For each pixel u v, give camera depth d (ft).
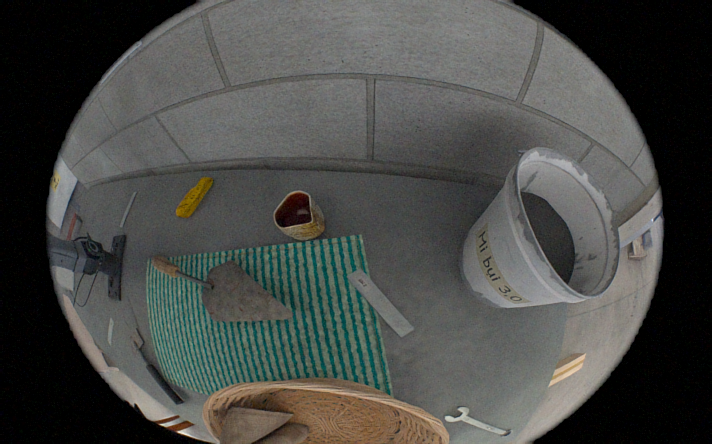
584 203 0.678
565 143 0.834
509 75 0.593
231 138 1.234
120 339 0.824
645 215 0.751
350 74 0.787
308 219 1.194
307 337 0.954
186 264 1.116
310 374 0.866
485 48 0.497
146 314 0.967
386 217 1.222
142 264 1.127
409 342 0.942
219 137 1.218
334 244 1.152
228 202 1.302
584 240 0.705
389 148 1.256
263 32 0.518
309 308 1.017
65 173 1.903
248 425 0.441
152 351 0.844
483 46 0.490
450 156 1.235
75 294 0.894
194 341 0.914
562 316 0.892
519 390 0.710
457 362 0.871
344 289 1.054
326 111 1.025
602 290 0.389
